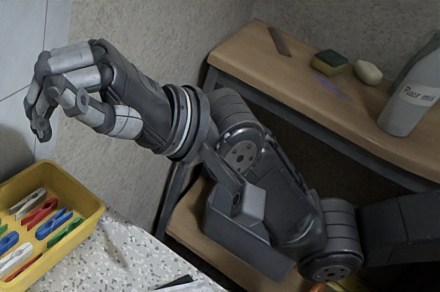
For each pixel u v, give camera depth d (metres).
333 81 1.161
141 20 0.798
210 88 1.202
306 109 1.046
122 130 0.376
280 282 1.411
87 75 0.354
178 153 0.431
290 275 1.437
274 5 1.358
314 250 0.587
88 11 0.645
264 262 1.398
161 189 1.463
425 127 1.048
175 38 0.971
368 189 1.383
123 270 0.607
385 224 0.564
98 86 0.358
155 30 0.866
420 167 0.937
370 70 1.173
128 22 0.761
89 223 0.593
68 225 0.629
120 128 0.374
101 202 0.623
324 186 1.477
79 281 0.584
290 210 0.530
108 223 0.664
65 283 0.579
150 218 1.517
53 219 0.633
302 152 1.484
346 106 1.072
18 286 0.530
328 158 1.432
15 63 0.550
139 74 0.390
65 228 0.624
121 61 0.375
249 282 1.393
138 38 0.820
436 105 1.135
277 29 1.346
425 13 1.148
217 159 0.407
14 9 0.506
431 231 0.535
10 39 0.523
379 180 1.351
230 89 0.457
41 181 0.683
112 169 1.011
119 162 1.028
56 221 0.631
